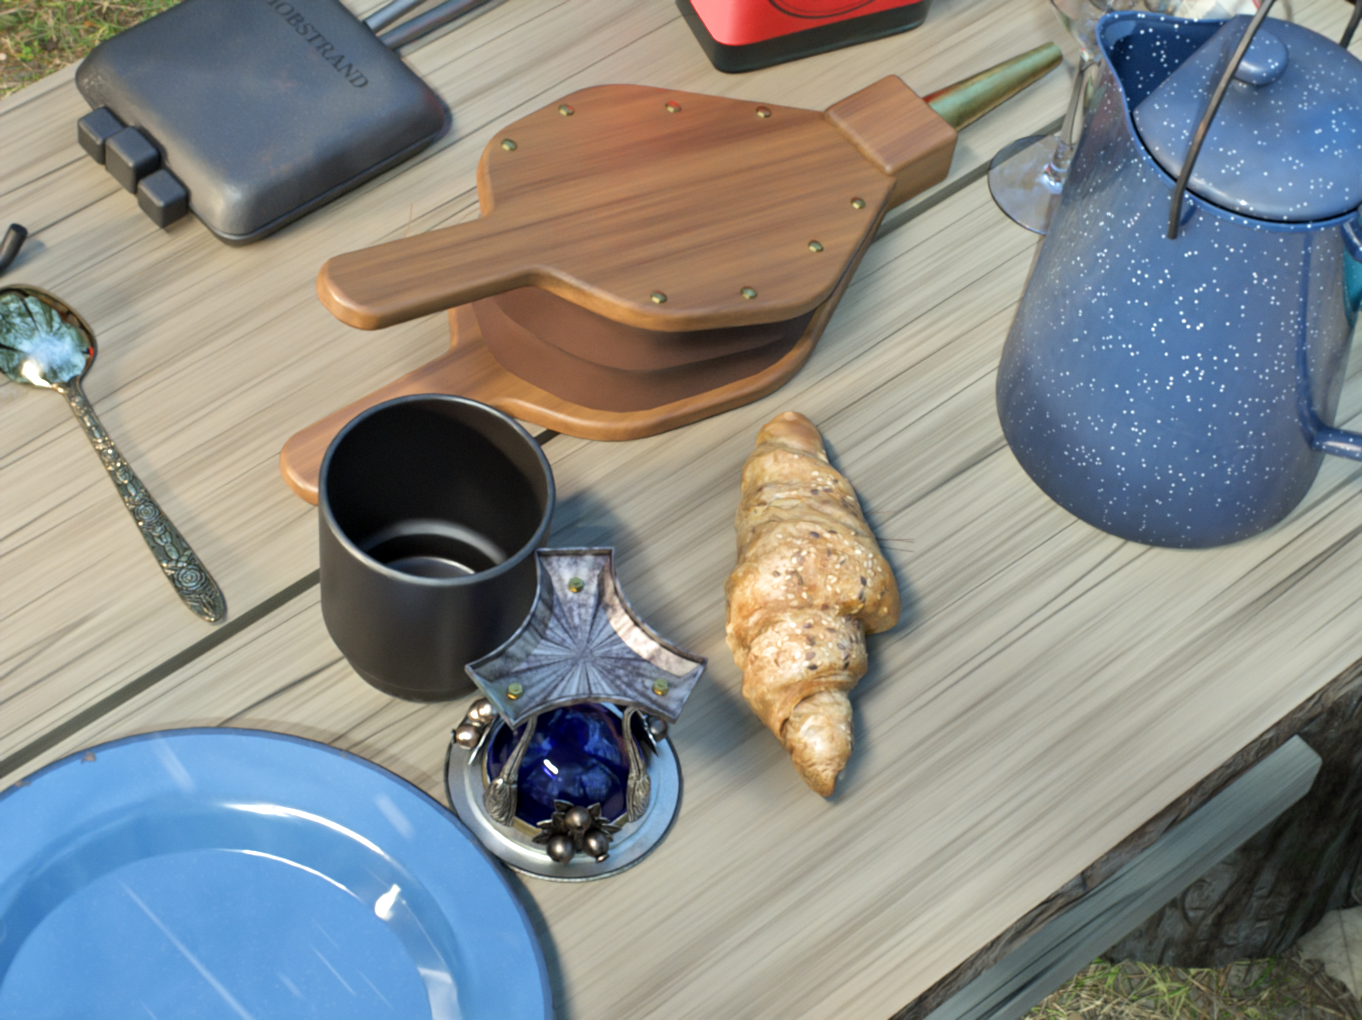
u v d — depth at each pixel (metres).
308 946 1.190
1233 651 1.319
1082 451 1.320
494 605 1.205
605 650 1.187
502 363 1.347
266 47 1.404
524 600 1.223
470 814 1.232
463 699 1.264
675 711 1.170
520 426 1.228
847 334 1.392
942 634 1.307
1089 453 1.319
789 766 1.263
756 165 1.385
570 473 1.333
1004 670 1.300
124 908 1.190
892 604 1.276
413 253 1.264
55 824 1.189
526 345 1.343
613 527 1.319
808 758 1.237
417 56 1.458
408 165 1.420
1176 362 1.271
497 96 1.450
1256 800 1.826
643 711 1.239
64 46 2.505
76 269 1.366
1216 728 1.296
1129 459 1.310
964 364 1.390
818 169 1.399
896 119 1.427
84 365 1.331
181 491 1.306
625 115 1.378
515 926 1.184
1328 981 2.148
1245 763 1.299
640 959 1.206
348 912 1.200
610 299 1.288
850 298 1.404
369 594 1.199
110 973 1.174
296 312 1.365
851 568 1.263
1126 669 1.308
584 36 1.477
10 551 1.279
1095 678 1.303
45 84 1.424
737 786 1.255
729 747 1.265
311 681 1.261
